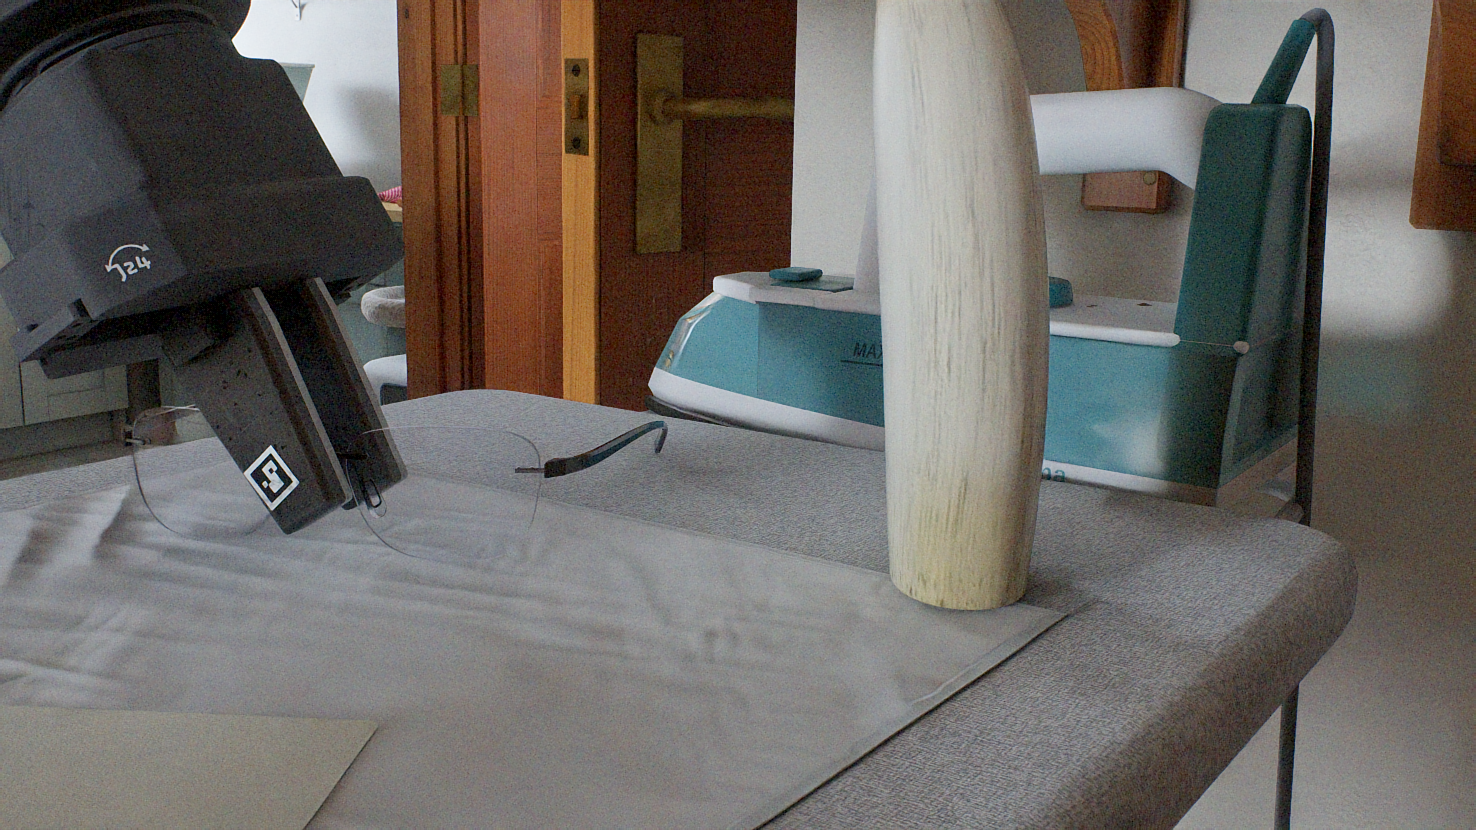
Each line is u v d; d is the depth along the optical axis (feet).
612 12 3.227
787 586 1.246
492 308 7.569
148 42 1.225
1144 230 2.516
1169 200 2.468
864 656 1.089
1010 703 1.015
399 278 11.489
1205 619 1.192
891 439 1.209
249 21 13.817
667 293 3.475
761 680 1.040
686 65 3.405
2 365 13.125
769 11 3.625
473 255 7.538
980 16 1.173
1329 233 2.345
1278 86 1.656
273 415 1.241
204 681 1.016
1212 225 1.626
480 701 0.991
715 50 3.507
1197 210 1.637
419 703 0.986
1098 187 2.496
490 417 1.907
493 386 7.651
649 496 1.535
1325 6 2.296
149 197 1.140
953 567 1.171
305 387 1.258
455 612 1.166
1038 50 2.573
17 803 0.831
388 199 11.742
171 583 1.222
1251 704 1.126
